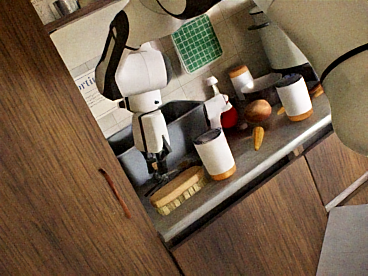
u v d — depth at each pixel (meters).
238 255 1.130
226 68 1.725
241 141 1.288
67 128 0.887
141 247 0.997
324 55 0.522
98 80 0.945
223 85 1.728
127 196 0.966
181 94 1.647
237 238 1.121
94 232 0.941
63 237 0.911
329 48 0.514
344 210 0.900
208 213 1.135
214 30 1.605
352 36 0.497
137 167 1.291
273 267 1.191
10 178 0.848
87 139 0.908
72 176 0.903
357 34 0.495
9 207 0.854
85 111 0.899
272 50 1.523
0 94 0.821
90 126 0.908
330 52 0.514
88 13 1.262
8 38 0.815
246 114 1.364
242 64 1.757
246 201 1.120
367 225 0.828
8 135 0.836
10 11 0.811
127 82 0.941
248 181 1.092
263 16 1.468
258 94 1.429
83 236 0.930
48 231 0.895
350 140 0.493
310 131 1.167
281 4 0.534
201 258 1.078
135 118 1.112
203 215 1.129
